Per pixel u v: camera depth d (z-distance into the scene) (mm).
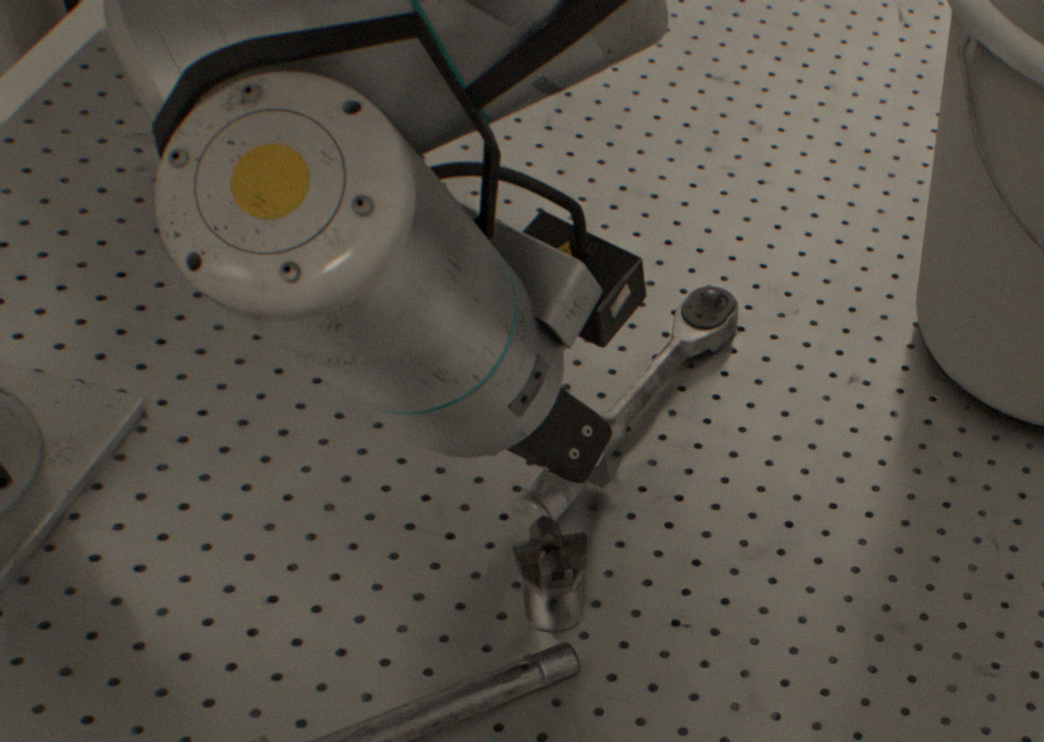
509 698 771
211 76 537
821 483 919
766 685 812
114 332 912
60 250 949
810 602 855
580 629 819
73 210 974
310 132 524
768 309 1019
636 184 1086
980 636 857
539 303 661
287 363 917
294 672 775
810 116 1174
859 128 1173
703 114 1154
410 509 857
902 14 1290
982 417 980
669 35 1216
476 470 884
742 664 819
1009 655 851
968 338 938
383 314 543
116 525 821
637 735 779
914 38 1269
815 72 1214
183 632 781
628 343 976
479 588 827
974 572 889
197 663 770
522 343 645
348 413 898
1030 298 877
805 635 839
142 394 883
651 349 975
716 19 1241
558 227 758
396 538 841
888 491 923
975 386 963
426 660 791
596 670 802
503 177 674
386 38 546
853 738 797
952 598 873
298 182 520
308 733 753
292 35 544
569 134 1111
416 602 815
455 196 1045
